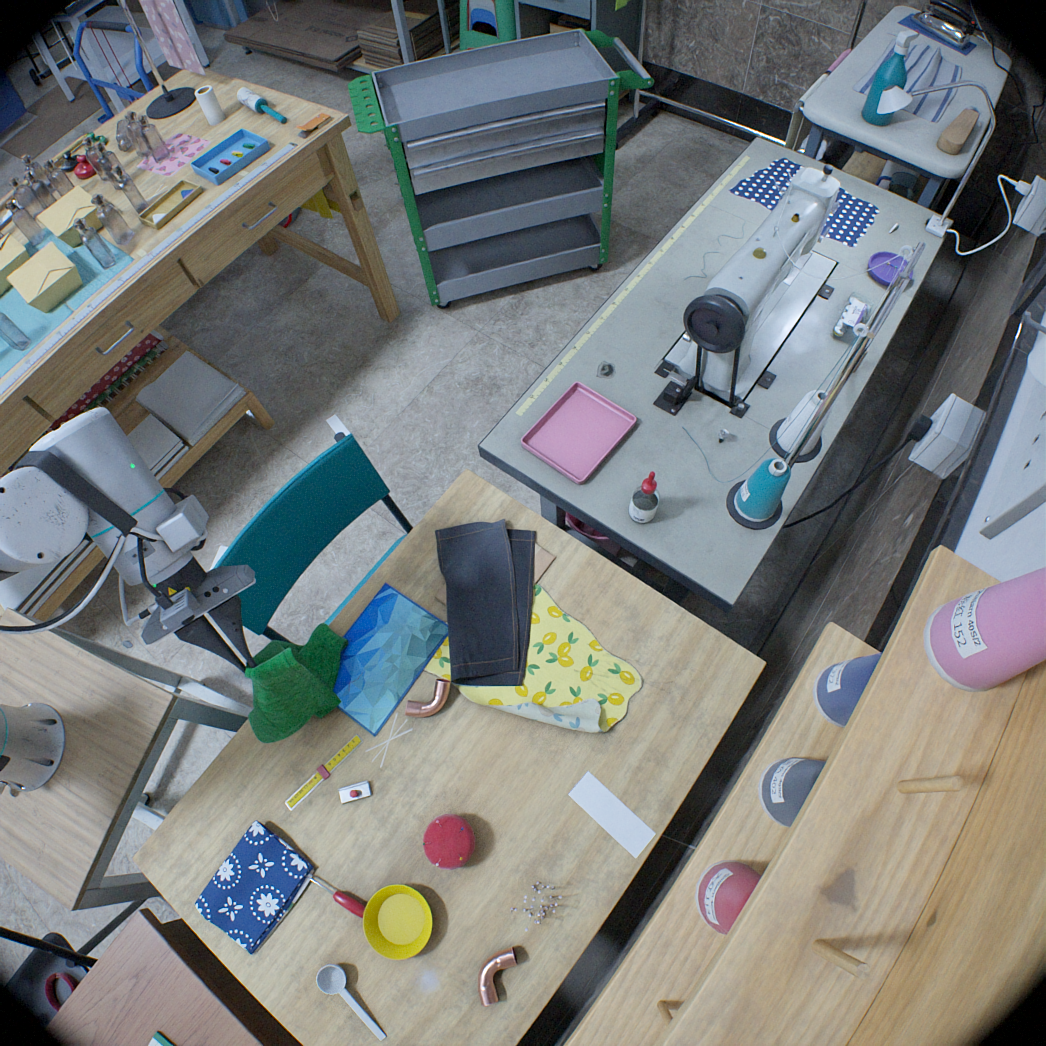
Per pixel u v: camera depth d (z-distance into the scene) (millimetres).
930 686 364
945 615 361
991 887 270
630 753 890
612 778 877
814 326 1226
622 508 1081
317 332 2324
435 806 877
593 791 871
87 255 1447
